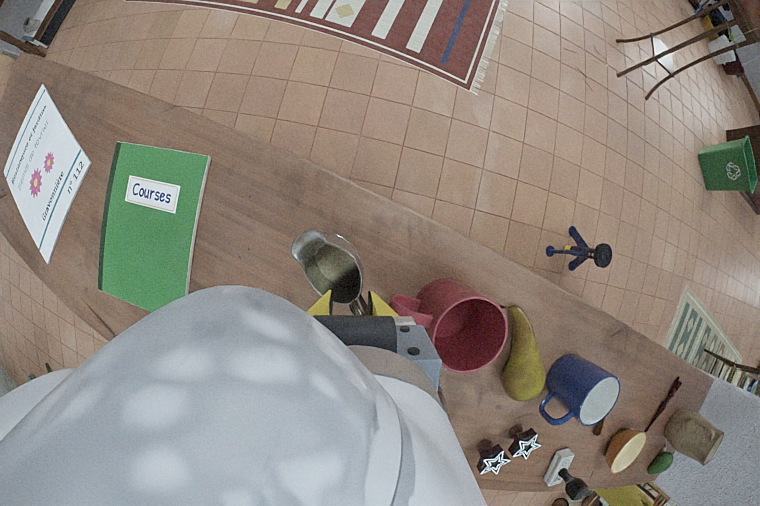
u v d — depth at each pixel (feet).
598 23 4.445
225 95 4.105
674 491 1.256
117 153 1.043
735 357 5.838
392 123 4.328
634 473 1.483
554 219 4.618
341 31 4.150
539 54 4.405
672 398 1.437
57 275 1.069
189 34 3.947
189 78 4.025
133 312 1.124
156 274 1.098
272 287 1.165
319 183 1.150
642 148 4.696
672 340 5.147
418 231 1.190
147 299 1.101
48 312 4.025
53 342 4.071
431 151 4.396
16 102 0.935
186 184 1.084
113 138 1.058
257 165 1.127
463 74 4.334
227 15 3.979
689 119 4.801
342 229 1.169
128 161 1.052
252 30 4.045
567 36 4.418
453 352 1.062
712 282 5.225
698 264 5.089
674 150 4.789
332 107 4.248
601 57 4.498
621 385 1.351
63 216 1.040
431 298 1.048
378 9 4.158
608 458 1.288
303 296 1.176
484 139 4.440
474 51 4.317
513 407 1.287
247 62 4.089
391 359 0.357
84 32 3.640
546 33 4.387
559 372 1.202
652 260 4.889
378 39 4.201
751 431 0.785
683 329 5.173
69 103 1.007
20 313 3.923
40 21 2.780
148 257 1.090
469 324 1.193
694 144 4.855
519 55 4.382
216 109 4.111
